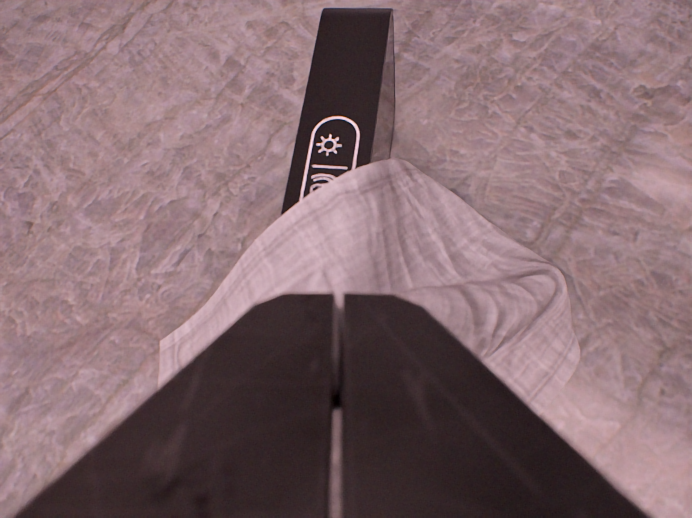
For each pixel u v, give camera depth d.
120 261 0.250
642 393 0.200
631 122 0.245
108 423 0.221
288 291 0.099
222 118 0.276
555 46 0.267
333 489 0.116
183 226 0.253
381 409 0.063
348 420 0.061
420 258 0.196
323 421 0.061
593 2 0.275
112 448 0.056
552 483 0.053
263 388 0.067
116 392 0.226
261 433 0.059
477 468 0.054
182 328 0.182
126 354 0.232
